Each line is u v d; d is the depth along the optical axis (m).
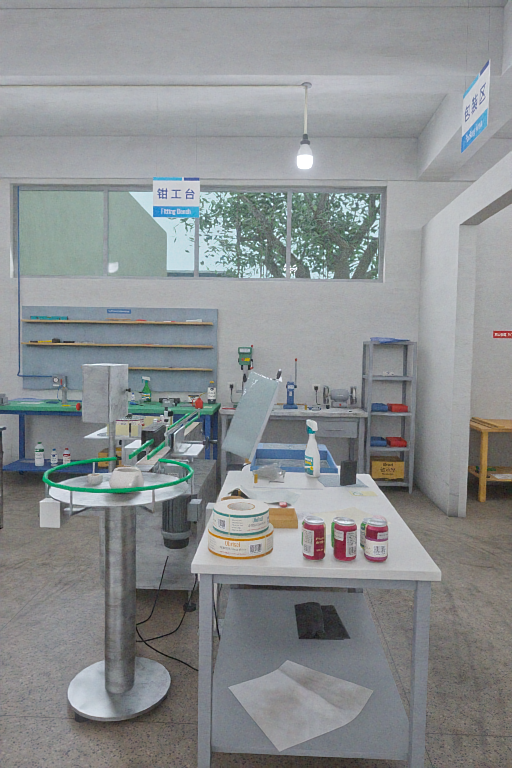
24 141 5.716
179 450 2.909
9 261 5.839
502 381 5.726
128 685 2.126
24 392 5.915
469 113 3.061
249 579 1.562
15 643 2.532
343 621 2.394
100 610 2.868
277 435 5.843
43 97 4.827
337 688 1.912
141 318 5.779
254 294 5.766
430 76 3.499
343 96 4.711
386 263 5.699
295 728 1.704
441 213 4.982
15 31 3.564
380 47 3.488
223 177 5.664
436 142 4.904
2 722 1.996
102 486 2.123
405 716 1.772
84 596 3.026
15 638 2.575
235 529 1.581
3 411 5.187
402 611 2.917
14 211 5.887
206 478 3.195
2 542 3.835
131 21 3.534
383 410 5.419
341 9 3.483
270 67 3.519
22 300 5.858
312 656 2.114
